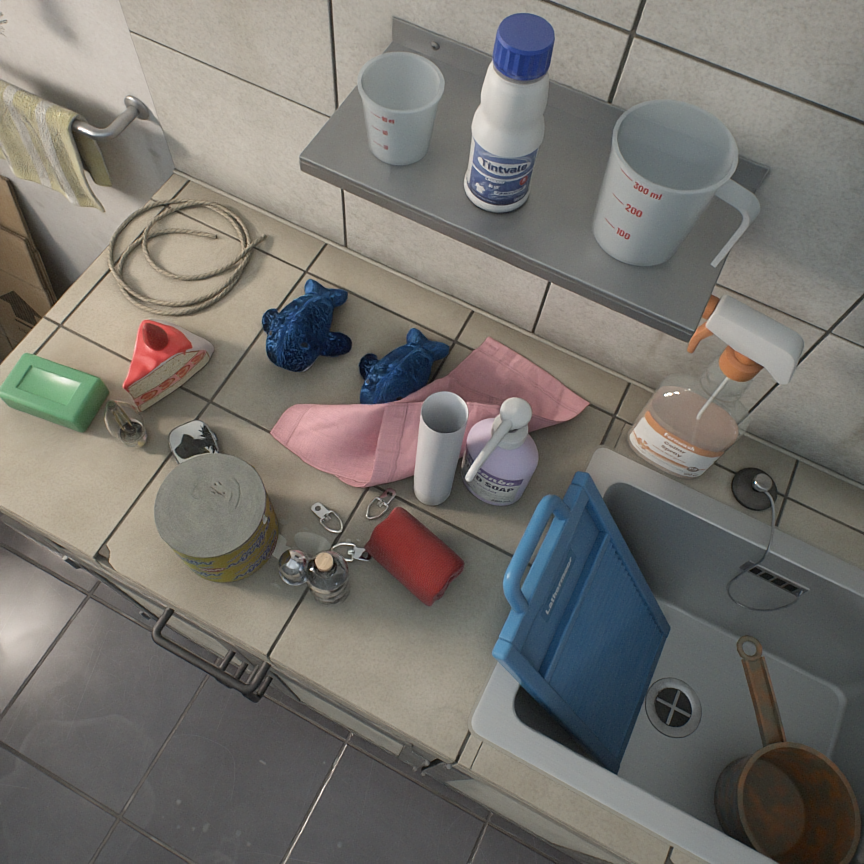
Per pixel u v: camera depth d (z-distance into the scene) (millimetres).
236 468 715
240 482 709
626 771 931
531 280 822
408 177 582
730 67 529
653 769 934
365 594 762
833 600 822
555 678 759
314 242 946
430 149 595
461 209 571
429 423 706
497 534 796
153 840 1392
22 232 1347
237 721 1486
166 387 829
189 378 852
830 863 824
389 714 715
